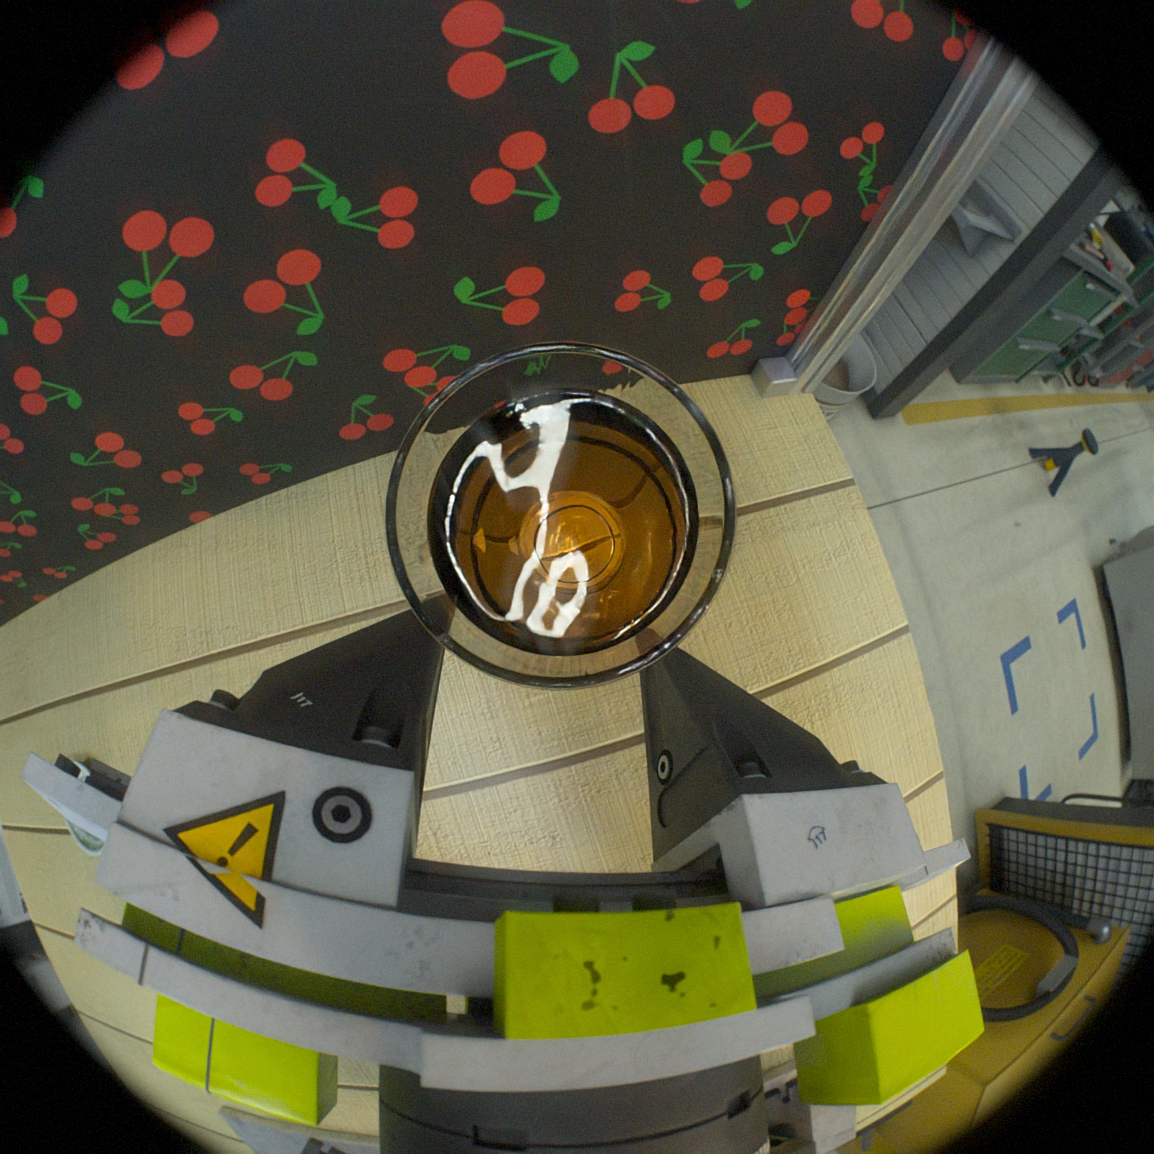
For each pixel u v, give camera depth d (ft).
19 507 0.615
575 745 1.044
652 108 0.458
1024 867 2.719
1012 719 3.624
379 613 1.091
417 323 0.792
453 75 0.351
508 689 1.067
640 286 0.860
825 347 1.058
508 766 1.025
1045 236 1.553
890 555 3.964
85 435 0.606
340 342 0.762
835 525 1.207
